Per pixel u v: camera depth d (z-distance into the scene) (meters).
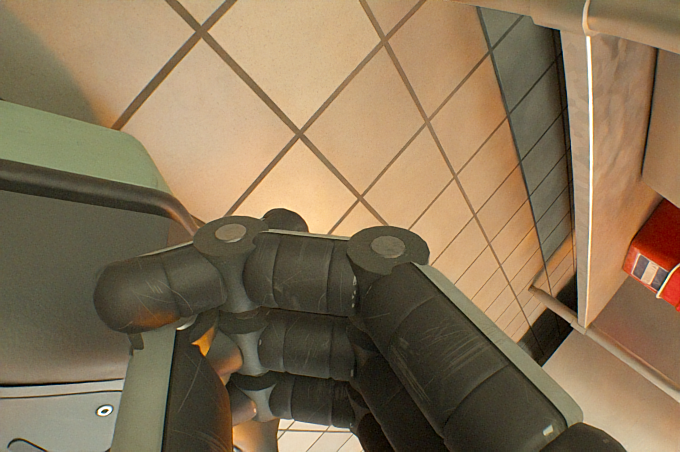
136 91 0.326
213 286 0.078
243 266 0.079
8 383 0.130
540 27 0.631
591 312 1.097
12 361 0.131
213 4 0.328
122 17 0.289
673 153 0.522
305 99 0.437
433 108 0.575
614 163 0.521
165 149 0.370
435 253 0.807
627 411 1.335
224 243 0.080
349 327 0.091
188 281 0.075
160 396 0.070
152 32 0.310
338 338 0.090
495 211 0.877
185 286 0.075
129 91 0.323
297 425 0.830
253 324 0.091
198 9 0.322
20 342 0.135
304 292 0.077
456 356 0.057
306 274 0.077
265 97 0.406
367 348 0.086
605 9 0.267
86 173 0.196
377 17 0.437
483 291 1.091
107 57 0.298
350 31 0.426
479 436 0.050
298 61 0.408
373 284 0.073
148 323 0.073
